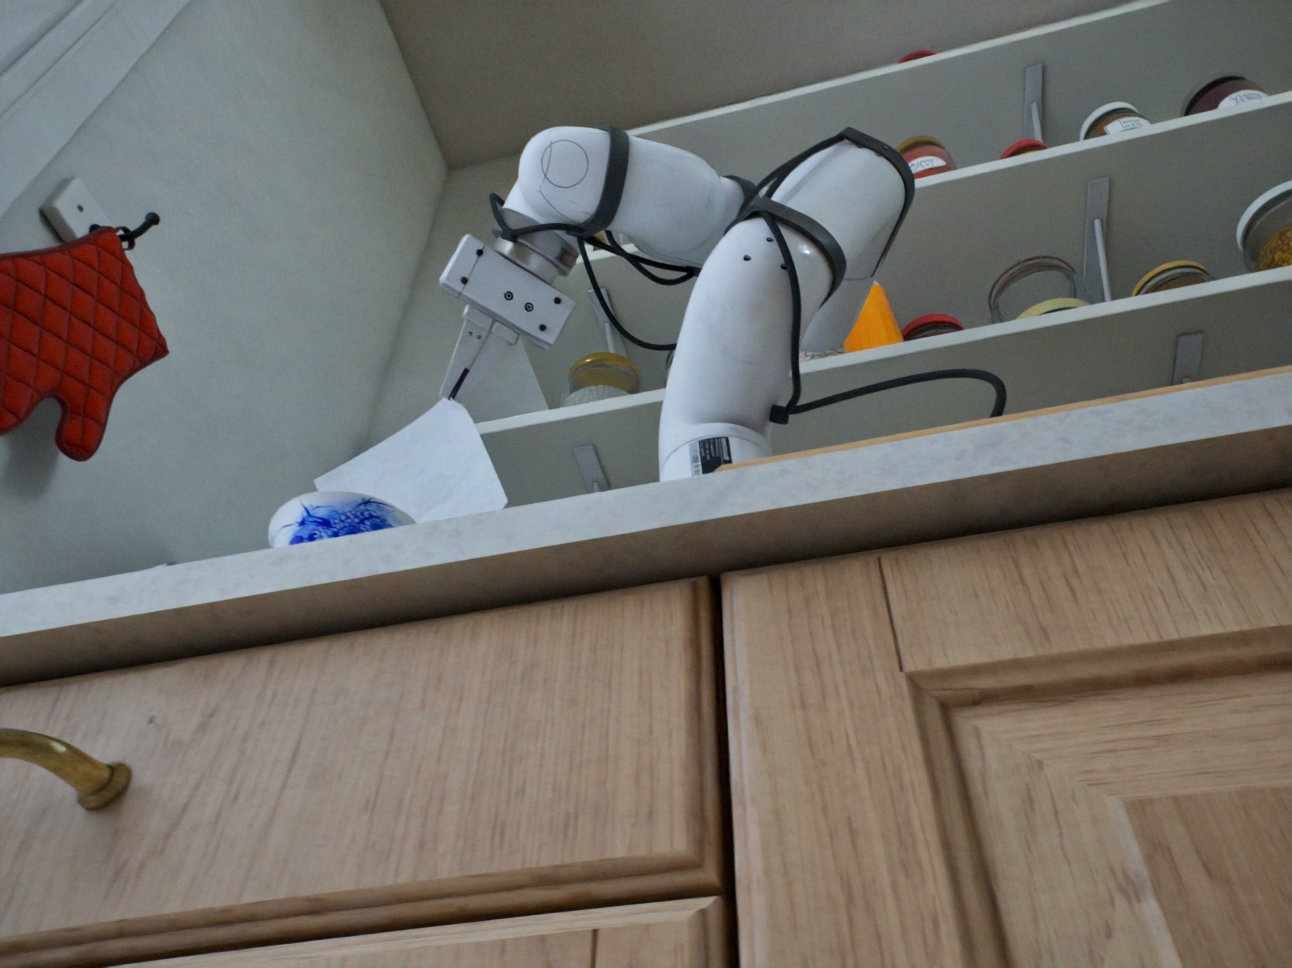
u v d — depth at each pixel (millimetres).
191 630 484
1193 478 413
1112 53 1449
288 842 398
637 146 870
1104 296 1342
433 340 1740
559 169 860
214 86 1349
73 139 1071
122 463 1053
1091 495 419
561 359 1416
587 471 1142
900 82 1475
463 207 2057
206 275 1254
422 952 354
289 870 389
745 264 668
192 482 1157
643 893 357
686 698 399
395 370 1703
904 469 425
